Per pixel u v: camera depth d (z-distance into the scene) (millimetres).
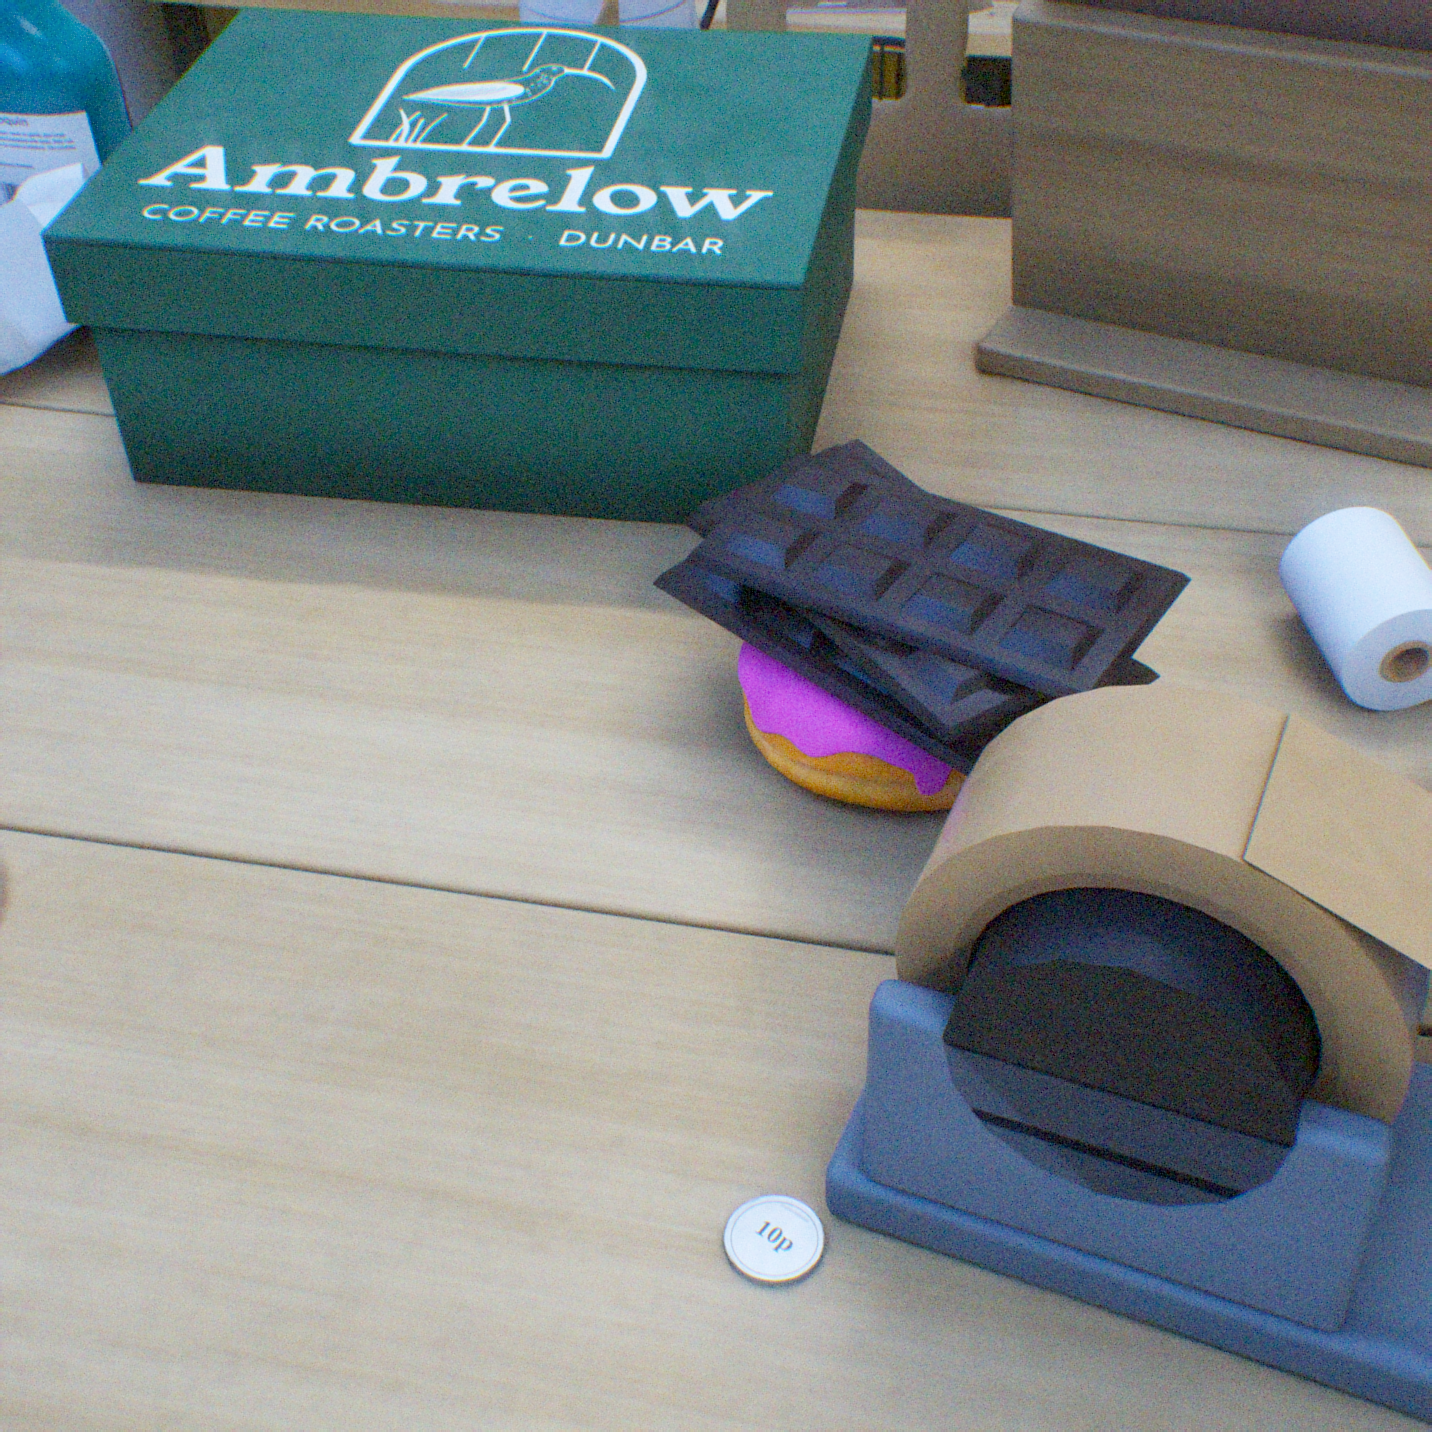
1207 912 402
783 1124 512
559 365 682
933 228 884
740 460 695
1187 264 752
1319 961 398
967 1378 456
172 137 735
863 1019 538
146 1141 516
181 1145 514
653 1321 470
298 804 611
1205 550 695
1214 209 729
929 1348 462
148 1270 486
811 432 747
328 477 732
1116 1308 463
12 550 719
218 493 743
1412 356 738
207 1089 528
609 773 617
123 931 573
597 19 961
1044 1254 462
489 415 701
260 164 717
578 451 704
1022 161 751
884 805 589
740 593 601
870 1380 457
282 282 674
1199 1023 393
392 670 660
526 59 781
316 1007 548
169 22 2413
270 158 720
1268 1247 427
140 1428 455
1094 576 557
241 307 684
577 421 696
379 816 606
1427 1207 464
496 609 684
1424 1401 439
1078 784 412
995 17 2208
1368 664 613
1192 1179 423
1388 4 655
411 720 640
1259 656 650
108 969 562
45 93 846
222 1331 473
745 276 644
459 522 724
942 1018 427
